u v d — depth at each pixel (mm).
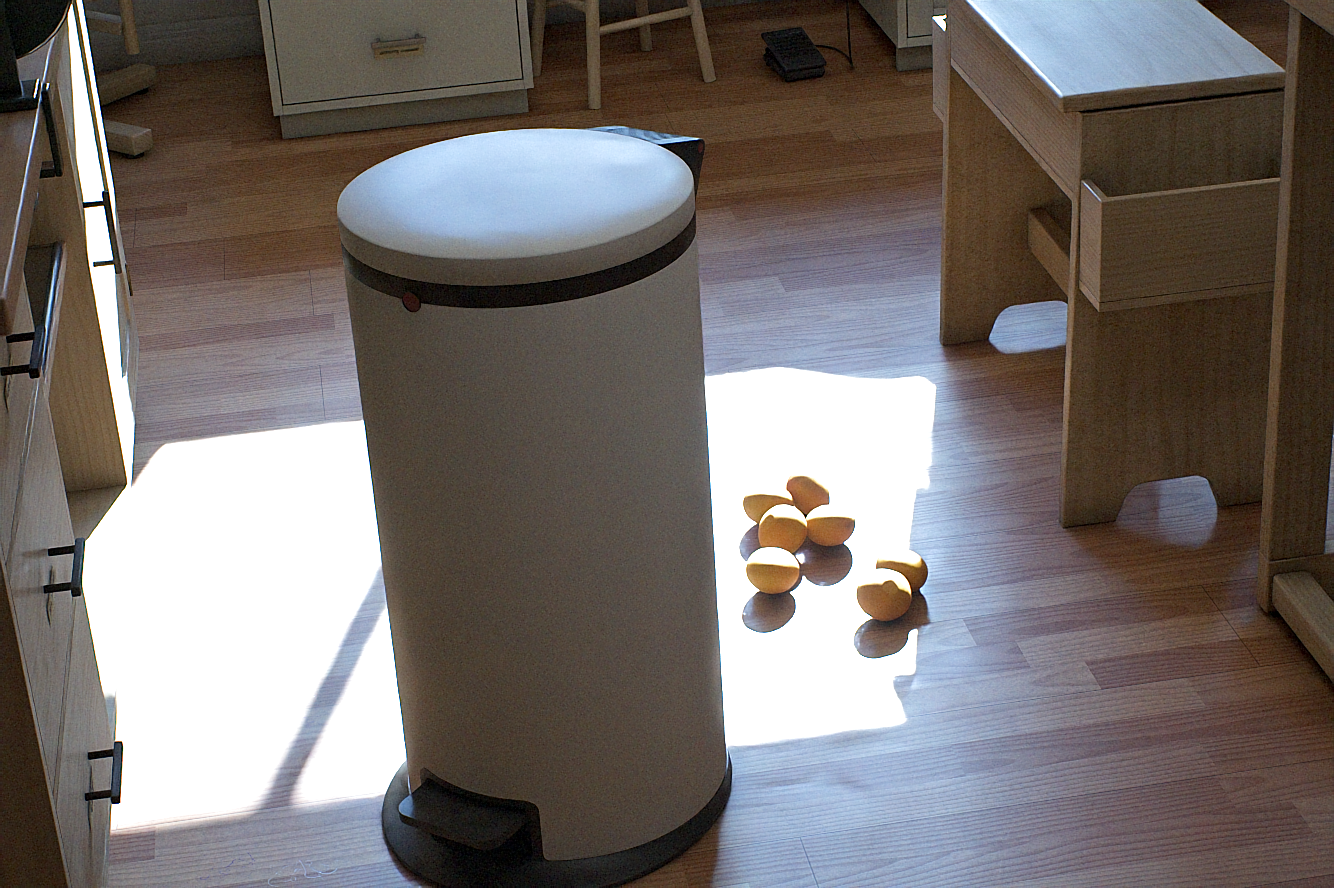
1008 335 3678
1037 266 3627
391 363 2346
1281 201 2707
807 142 4470
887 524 3182
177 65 5097
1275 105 2936
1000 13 3187
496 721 2478
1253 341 3071
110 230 3099
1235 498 3168
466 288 2262
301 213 4297
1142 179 2949
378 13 4534
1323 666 2771
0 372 2175
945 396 3506
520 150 2460
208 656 2985
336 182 4425
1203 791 2621
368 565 3164
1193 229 2903
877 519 3195
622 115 4659
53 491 2437
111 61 5084
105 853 2484
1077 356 3039
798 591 3043
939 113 3563
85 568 3016
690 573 2488
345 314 3891
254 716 2859
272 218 4283
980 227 3584
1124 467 3120
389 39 4559
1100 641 2899
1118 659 2862
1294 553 2888
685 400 2412
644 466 2385
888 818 2610
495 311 2268
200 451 3485
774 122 4576
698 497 2477
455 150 2475
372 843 2623
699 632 2529
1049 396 3487
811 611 2998
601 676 2455
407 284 2286
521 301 2264
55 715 2247
